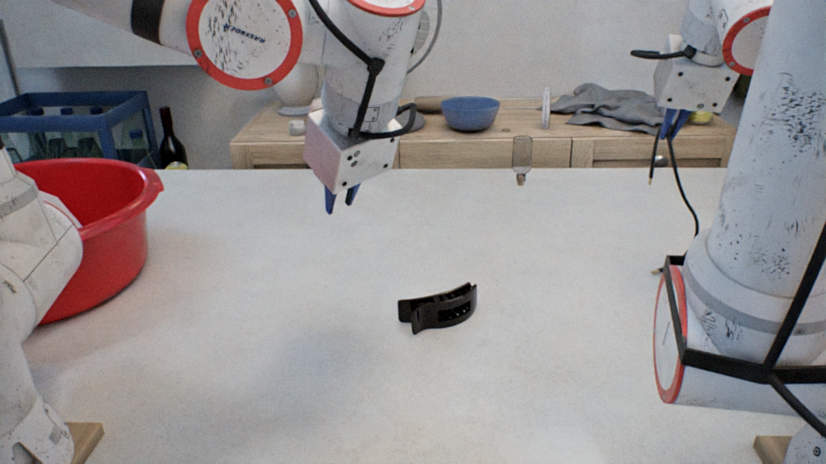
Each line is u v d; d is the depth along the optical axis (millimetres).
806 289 406
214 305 936
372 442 678
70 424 689
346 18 559
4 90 1906
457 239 1116
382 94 619
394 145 718
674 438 674
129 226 940
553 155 1515
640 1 1774
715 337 486
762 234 431
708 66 796
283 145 1521
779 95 384
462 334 855
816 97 367
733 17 631
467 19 1805
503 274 1000
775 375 468
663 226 1146
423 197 1295
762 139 405
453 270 1016
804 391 486
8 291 590
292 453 666
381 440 681
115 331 880
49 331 883
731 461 643
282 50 459
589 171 1410
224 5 442
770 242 430
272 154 1531
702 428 686
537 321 879
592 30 1809
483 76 1870
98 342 857
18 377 584
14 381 578
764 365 466
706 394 506
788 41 368
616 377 766
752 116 410
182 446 679
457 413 716
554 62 1849
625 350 815
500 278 989
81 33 1700
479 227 1159
